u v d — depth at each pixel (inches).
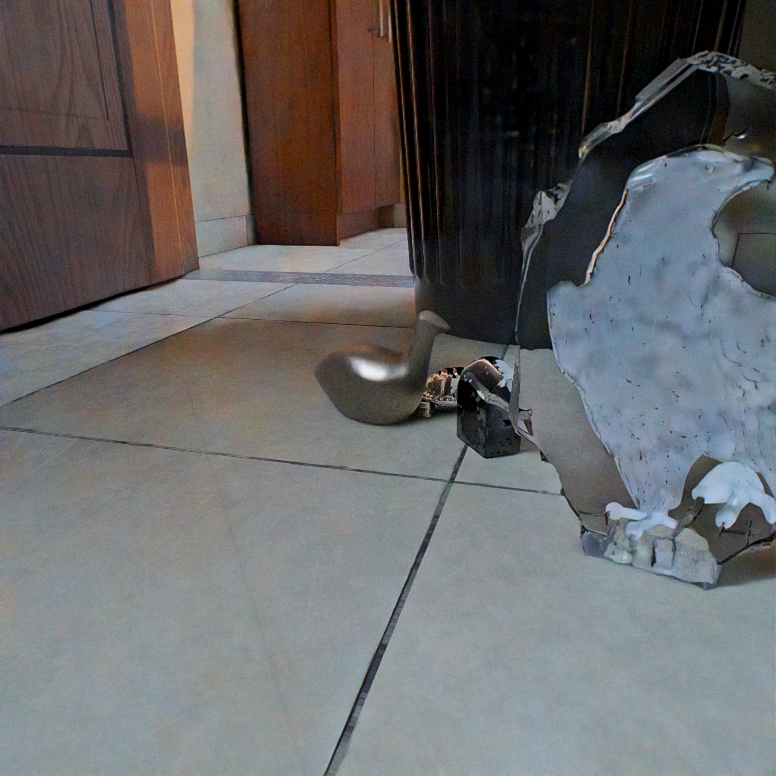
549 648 10.44
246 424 19.86
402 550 13.17
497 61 23.82
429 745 8.72
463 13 23.91
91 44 35.51
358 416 19.65
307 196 64.44
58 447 18.38
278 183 64.85
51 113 32.86
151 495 15.57
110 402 21.92
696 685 9.66
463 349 27.73
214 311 35.97
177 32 52.76
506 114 24.44
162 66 44.50
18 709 9.41
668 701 9.38
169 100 46.24
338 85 60.18
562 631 10.82
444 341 29.05
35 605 11.67
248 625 11.07
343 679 9.87
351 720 9.22
